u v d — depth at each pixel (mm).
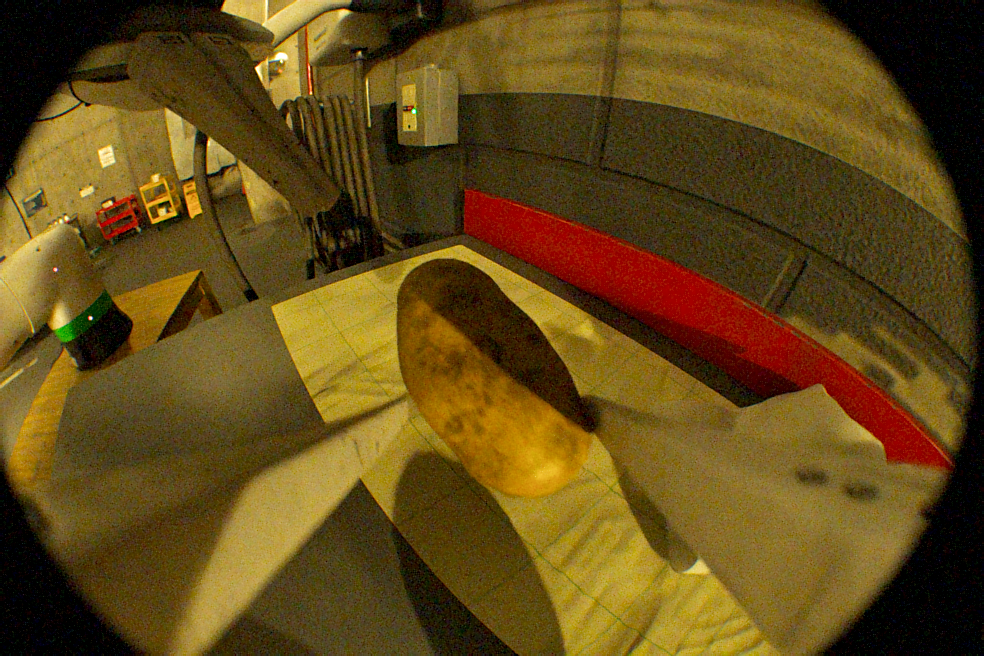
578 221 318
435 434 194
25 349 1112
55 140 1421
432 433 194
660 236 254
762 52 100
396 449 183
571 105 248
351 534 137
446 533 142
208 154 3690
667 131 198
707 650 70
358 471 59
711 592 100
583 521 147
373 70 450
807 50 72
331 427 58
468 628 100
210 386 209
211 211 299
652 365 247
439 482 167
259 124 66
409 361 90
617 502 155
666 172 219
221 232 326
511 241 390
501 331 86
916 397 92
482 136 356
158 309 415
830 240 136
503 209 373
